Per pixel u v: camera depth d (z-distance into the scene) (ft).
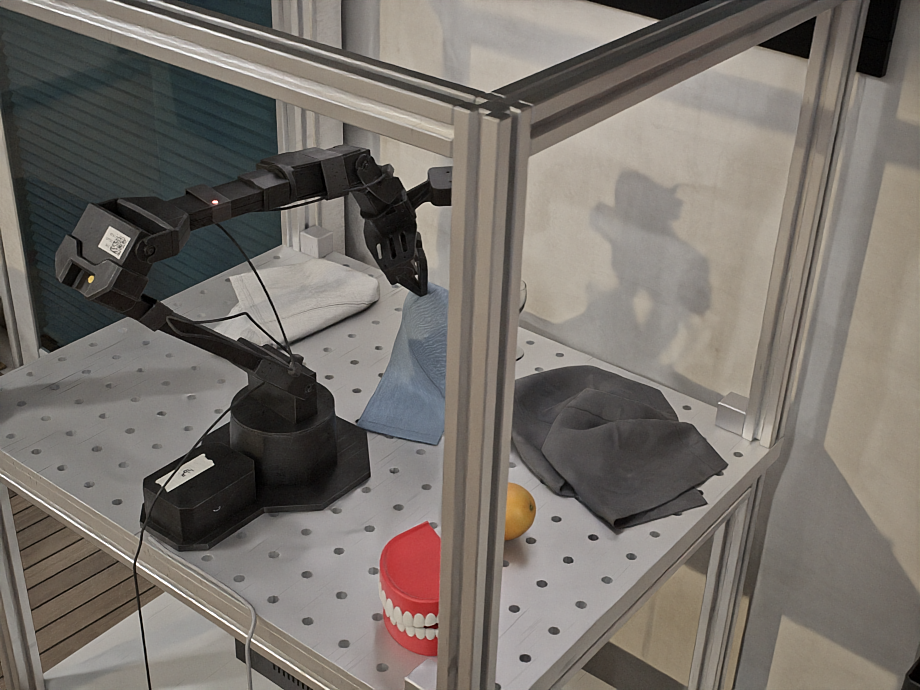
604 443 5.091
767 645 6.110
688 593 6.343
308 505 4.784
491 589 3.608
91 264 3.985
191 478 4.658
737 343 5.564
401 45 6.283
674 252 5.613
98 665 6.393
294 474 4.860
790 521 5.732
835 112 4.496
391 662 4.140
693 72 3.495
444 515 3.478
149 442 5.146
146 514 4.669
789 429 5.545
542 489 4.962
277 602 4.365
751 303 5.435
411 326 5.247
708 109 5.222
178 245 4.040
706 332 5.657
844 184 4.931
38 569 8.117
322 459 4.915
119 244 3.964
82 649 6.484
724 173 5.284
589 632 4.317
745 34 3.698
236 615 4.411
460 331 3.154
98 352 5.727
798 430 5.515
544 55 5.698
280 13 6.056
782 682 6.133
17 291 9.651
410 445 5.187
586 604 4.412
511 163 2.946
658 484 4.989
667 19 3.521
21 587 5.836
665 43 3.332
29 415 5.283
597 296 6.019
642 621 6.651
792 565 5.819
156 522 4.646
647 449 5.140
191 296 6.201
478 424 3.247
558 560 4.602
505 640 4.243
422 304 5.175
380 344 5.867
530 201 6.085
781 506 5.735
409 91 2.954
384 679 4.074
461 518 3.484
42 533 8.422
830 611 5.768
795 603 5.892
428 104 2.925
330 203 6.829
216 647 6.527
